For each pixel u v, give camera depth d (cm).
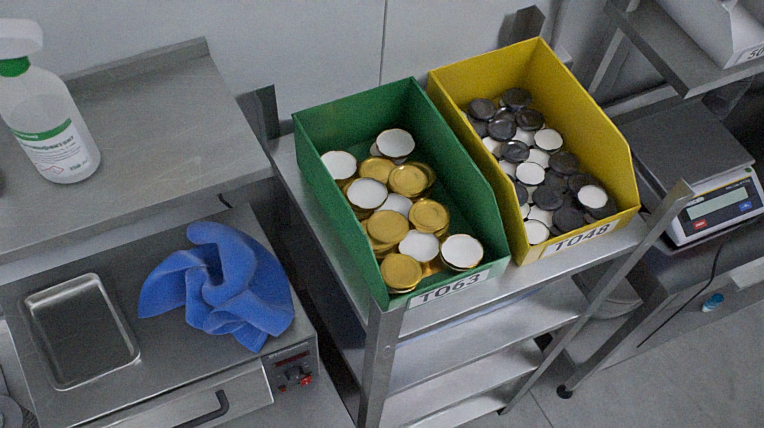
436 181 130.9
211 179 100.6
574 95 125.8
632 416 239.4
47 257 141.9
